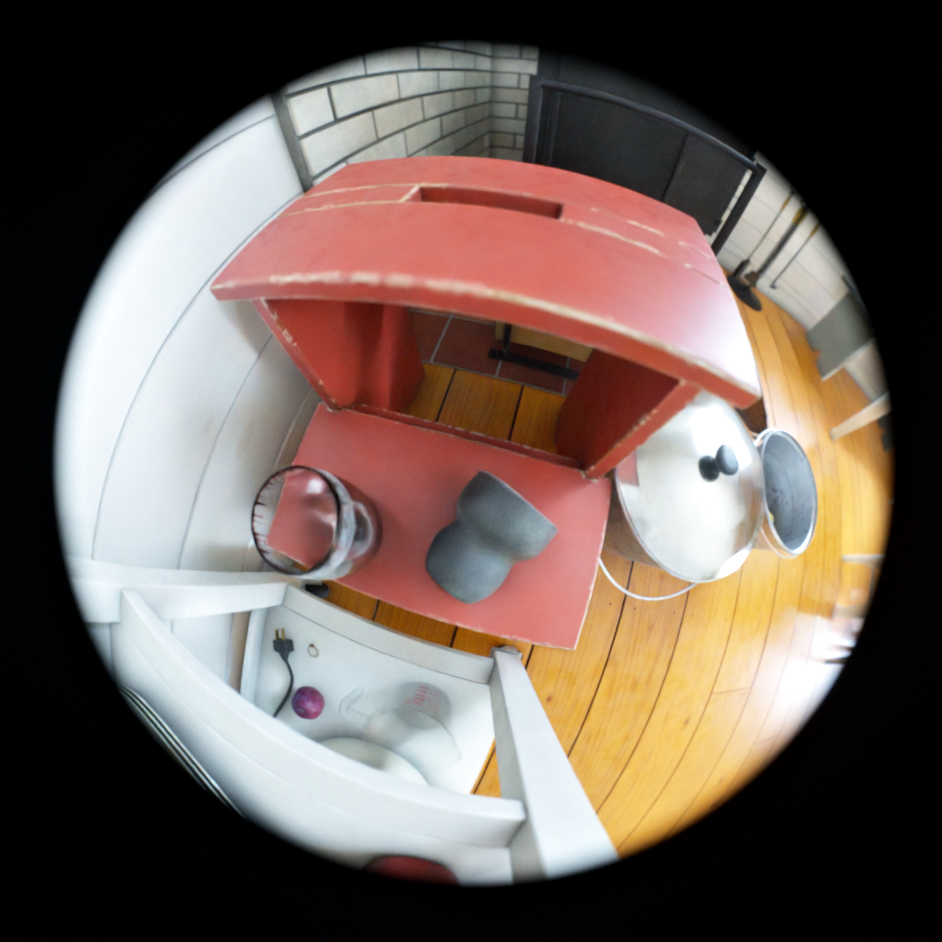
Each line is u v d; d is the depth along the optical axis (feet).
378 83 0.603
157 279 0.444
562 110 0.873
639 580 1.661
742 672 1.357
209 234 0.553
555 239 0.448
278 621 1.180
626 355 0.426
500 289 0.398
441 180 0.546
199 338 0.730
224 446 1.020
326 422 1.127
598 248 0.444
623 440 0.755
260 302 0.575
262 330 1.048
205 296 0.678
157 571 0.553
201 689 0.305
